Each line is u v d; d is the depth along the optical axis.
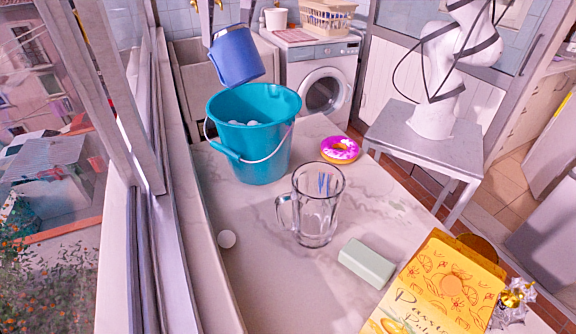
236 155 0.524
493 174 1.919
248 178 0.596
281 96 0.630
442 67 0.767
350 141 0.697
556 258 1.112
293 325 0.372
